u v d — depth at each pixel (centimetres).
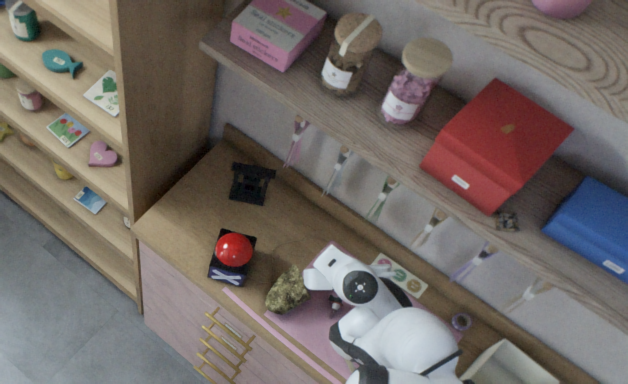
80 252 249.1
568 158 105.9
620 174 101.4
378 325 106.0
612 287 97.9
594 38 75.3
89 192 218.9
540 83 99.6
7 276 259.0
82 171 182.9
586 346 136.0
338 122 110.2
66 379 242.5
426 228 134.0
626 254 93.7
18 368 244.4
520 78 101.3
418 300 155.6
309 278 140.8
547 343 144.2
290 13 113.1
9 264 261.0
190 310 186.5
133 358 245.2
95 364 244.5
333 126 109.9
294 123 138.9
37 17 156.9
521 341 147.8
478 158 95.6
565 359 143.3
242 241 149.5
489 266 138.9
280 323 153.9
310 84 113.4
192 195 167.7
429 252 149.9
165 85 138.1
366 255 160.4
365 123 110.0
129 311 252.4
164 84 137.4
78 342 248.0
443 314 154.1
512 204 103.6
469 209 103.4
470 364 149.4
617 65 73.8
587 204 96.3
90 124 150.0
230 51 116.5
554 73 75.0
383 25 112.2
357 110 111.1
